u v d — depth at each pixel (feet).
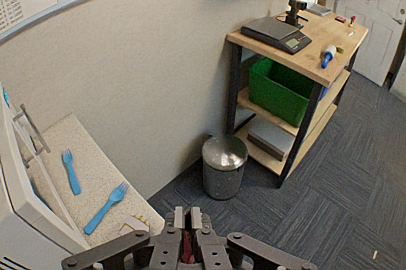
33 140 1.931
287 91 3.854
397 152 5.541
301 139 3.830
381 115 6.704
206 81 4.009
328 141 5.957
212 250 0.355
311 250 3.973
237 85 4.413
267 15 4.311
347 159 5.504
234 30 3.817
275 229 4.382
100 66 2.402
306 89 4.531
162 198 4.934
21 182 0.813
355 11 7.088
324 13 4.715
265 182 5.175
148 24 2.569
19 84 1.743
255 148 5.477
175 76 3.395
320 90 3.080
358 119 6.556
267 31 3.448
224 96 4.701
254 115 6.357
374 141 5.895
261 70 4.614
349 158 5.522
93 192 1.726
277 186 4.999
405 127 6.282
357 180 5.030
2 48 1.426
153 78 3.102
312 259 3.833
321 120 6.102
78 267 0.280
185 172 5.115
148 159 3.929
